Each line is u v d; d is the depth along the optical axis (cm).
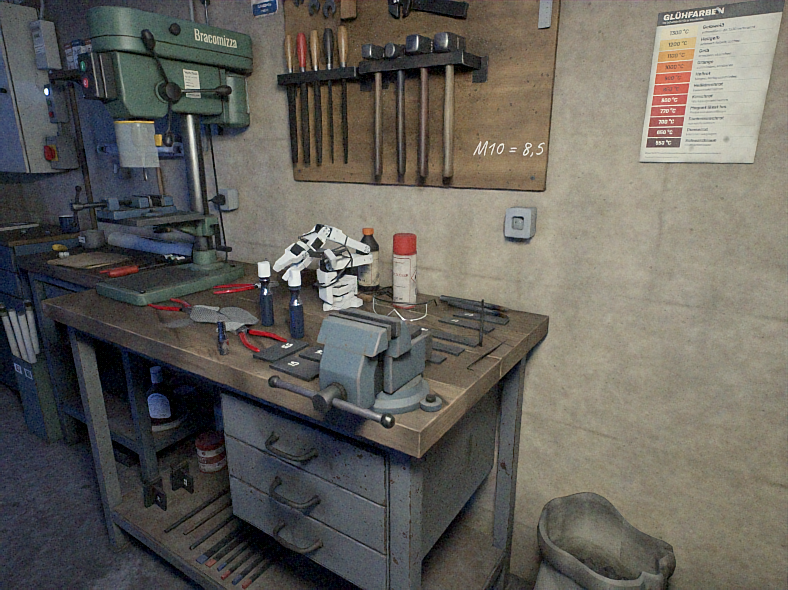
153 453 191.2
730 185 103.8
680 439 121.2
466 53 116.8
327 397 72.7
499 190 131.4
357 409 70.7
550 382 136.3
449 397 87.9
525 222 124.6
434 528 111.3
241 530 154.1
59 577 157.9
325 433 96.1
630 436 127.8
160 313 133.1
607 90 112.1
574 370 131.8
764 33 94.8
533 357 137.4
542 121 119.6
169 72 141.2
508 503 142.0
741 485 116.2
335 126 153.4
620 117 111.9
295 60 155.9
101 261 190.9
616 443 130.2
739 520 118.2
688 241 110.4
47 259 198.6
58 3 223.3
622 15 107.2
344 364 75.2
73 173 251.7
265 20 160.9
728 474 117.1
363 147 149.6
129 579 157.1
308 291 153.3
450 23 126.2
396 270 134.2
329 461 97.2
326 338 78.0
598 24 110.0
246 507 117.8
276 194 176.7
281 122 167.5
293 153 158.8
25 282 233.0
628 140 112.1
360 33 141.0
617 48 109.1
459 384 92.8
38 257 202.3
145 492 161.9
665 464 124.6
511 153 125.5
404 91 129.2
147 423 187.1
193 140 154.3
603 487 135.1
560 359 133.2
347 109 149.5
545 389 137.6
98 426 156.4
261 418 106.1
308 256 126.8
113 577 157.9
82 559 164.8
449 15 125.9
